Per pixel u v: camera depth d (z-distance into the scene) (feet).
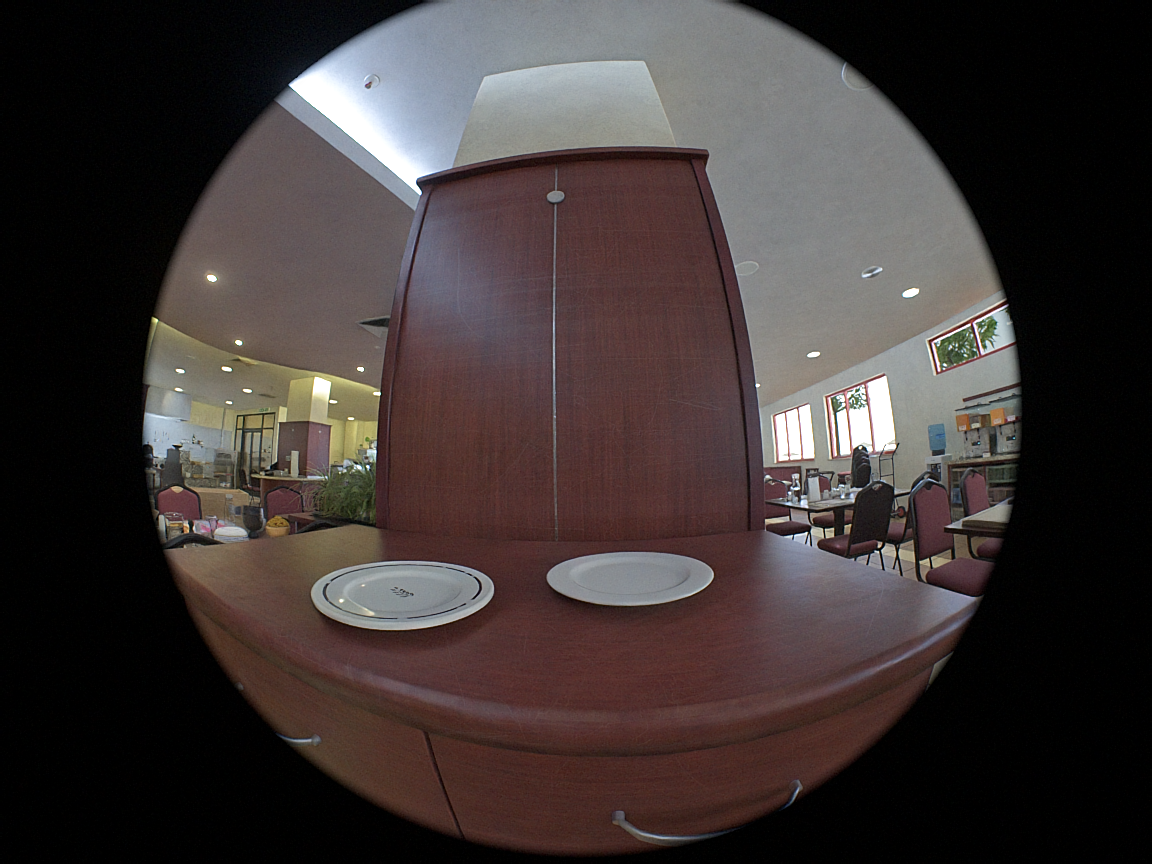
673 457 1.836
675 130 4.120
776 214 5.825
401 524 1.891
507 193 2.254
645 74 2.796
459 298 2.114
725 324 1.940
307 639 0.454
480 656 0.544
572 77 2.859
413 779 0.417
